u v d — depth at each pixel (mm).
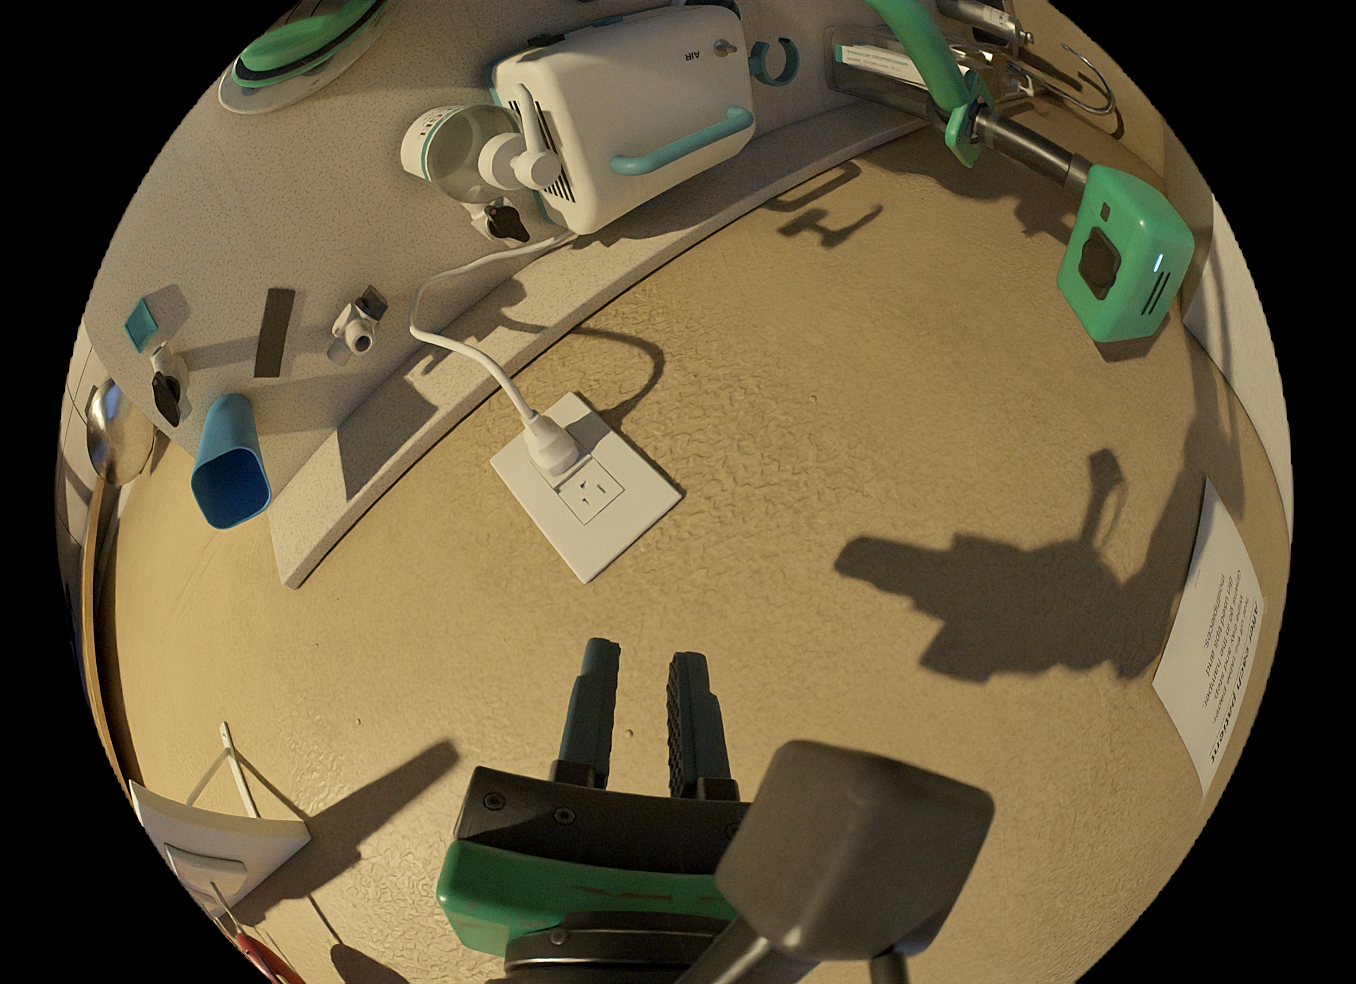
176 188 110
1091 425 266
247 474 277
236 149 142
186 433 244
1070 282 166
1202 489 216
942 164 436
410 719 267
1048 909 137
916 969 148
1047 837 165
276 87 114
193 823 115
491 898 59
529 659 273
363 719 271
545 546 303
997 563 245
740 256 392
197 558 386
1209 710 142
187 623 348
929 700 223
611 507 301
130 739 290
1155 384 265
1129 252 110
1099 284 140
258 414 300
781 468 298
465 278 378
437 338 281
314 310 291
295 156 192
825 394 315
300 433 345
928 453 283
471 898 58
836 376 320
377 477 335
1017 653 221
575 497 308
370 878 216
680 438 320
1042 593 231
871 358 322
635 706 252
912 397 303
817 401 314
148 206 87
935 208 393
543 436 292
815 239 389
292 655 303
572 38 215
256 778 257
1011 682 215
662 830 83
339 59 136
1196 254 220
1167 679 174
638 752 240
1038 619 225
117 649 386
